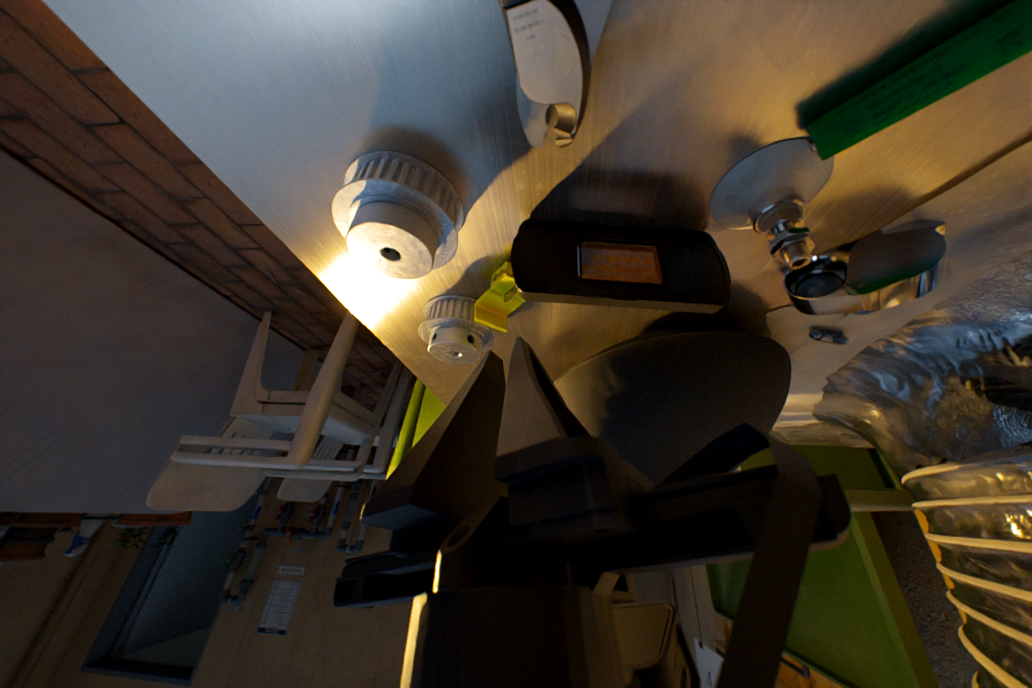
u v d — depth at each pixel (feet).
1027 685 0.698
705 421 0.707
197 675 8.498
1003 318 0.621
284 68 0.366
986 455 0.735
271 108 0.404
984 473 0.753
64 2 0.327
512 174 0.465
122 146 2.777
